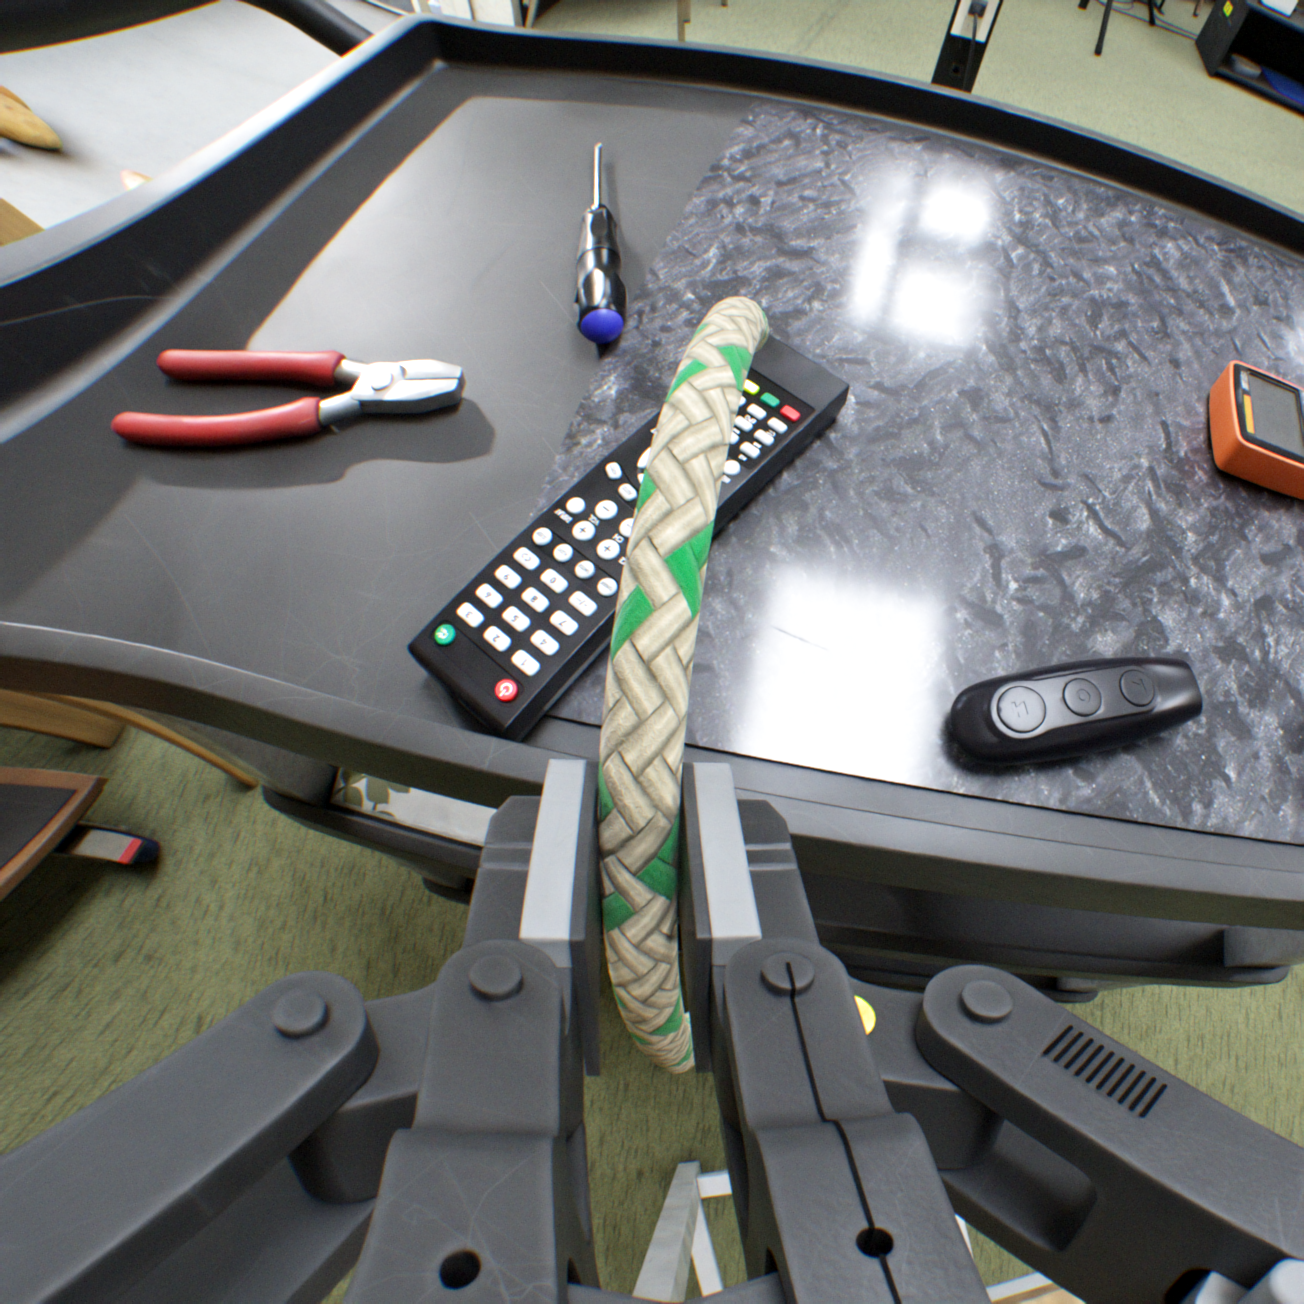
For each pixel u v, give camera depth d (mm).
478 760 223
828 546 319
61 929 758
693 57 430
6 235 504
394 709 247
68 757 830
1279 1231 52
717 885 83
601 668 273
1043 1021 73
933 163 458
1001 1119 74
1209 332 451
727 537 308
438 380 291
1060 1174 76
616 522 275
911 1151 52
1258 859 314
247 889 841
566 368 325
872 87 456
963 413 368
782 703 286
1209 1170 58
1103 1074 67
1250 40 2948
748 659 290
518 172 375
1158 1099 65
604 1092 901
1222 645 351
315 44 1598
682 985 989
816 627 303
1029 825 295
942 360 380
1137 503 373
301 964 831
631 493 280
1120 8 3006
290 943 836
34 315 244
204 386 270
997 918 588
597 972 89
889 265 401
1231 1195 56
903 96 461
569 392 321
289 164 324
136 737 863
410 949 896
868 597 314
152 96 1371
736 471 296
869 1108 60
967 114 471
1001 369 387
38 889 768
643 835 95
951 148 471
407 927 907
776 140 432
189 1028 751
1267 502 399
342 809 484
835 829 245
